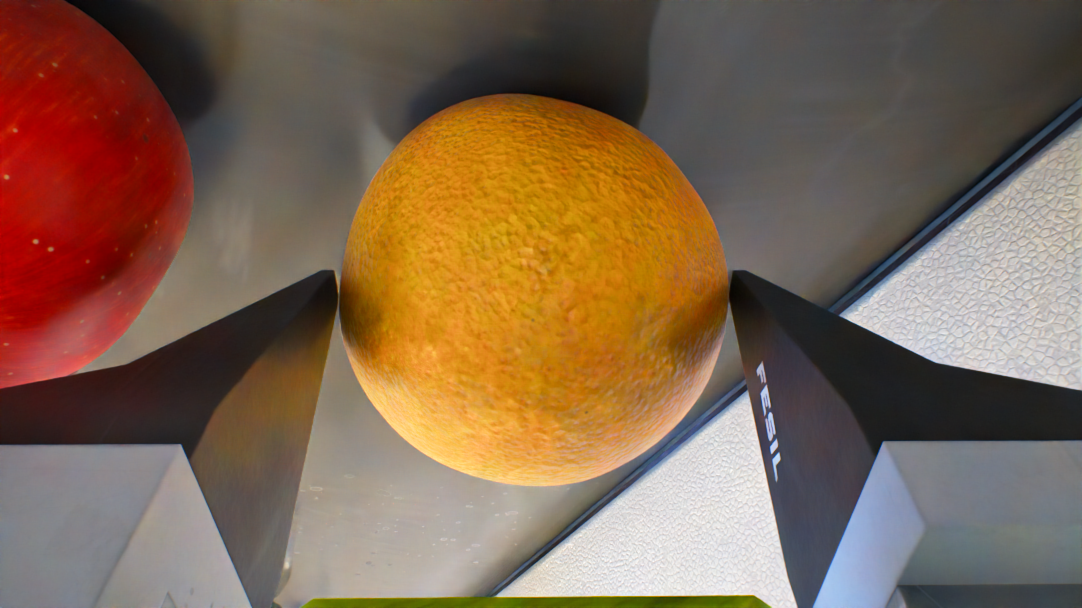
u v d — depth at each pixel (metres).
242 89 0.146
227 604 0.088
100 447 0.076
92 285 0.108
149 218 0.117
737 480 0.234
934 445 0.077
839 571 0.089
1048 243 0.161
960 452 0.077
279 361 0.106
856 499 0.084
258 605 0.098
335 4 0.134
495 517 0.324
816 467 0.096
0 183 0.095
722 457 0.243
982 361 0.169
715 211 0.186
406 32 0.139
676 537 0.256
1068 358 0.152
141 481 0.072
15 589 0.063
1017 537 0.070
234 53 0.139
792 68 0.154
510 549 0.357
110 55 0.115
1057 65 0.160
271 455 0.102
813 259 0.205
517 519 0.328
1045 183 0.164
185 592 0.077
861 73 0.157
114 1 0.130
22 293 0.101
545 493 0.310
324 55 0.142
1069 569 0.074
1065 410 0.085
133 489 0.072
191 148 0.156
